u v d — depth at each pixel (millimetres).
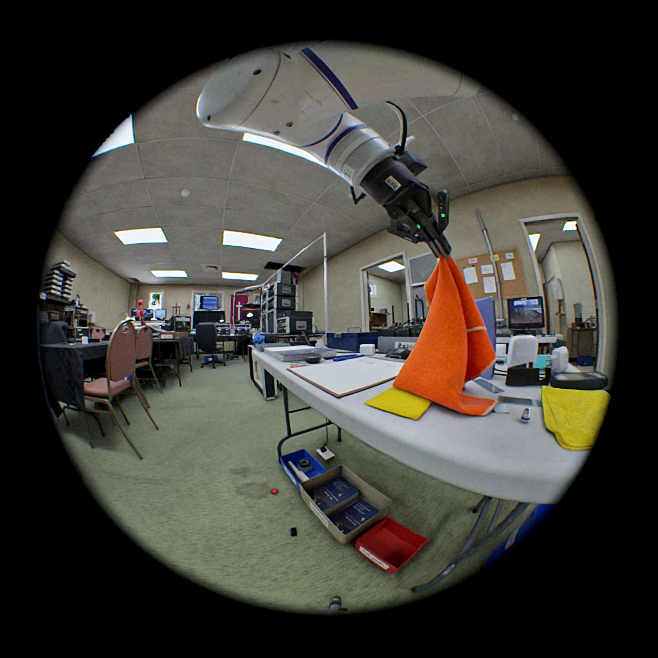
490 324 216
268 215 2172
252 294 6385
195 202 1449
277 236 2857
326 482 617
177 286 4620
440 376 165
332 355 635
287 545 248
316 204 2023
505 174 626
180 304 4721
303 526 361
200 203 1508
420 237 211
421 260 2035
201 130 468
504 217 972
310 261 4208
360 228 2668
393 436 139
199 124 388
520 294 1011
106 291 1858
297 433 880
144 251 2015
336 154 145
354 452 919
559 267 1022
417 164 171
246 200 1731
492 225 1147
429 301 245
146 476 297
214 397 1703
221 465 670
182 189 1117
